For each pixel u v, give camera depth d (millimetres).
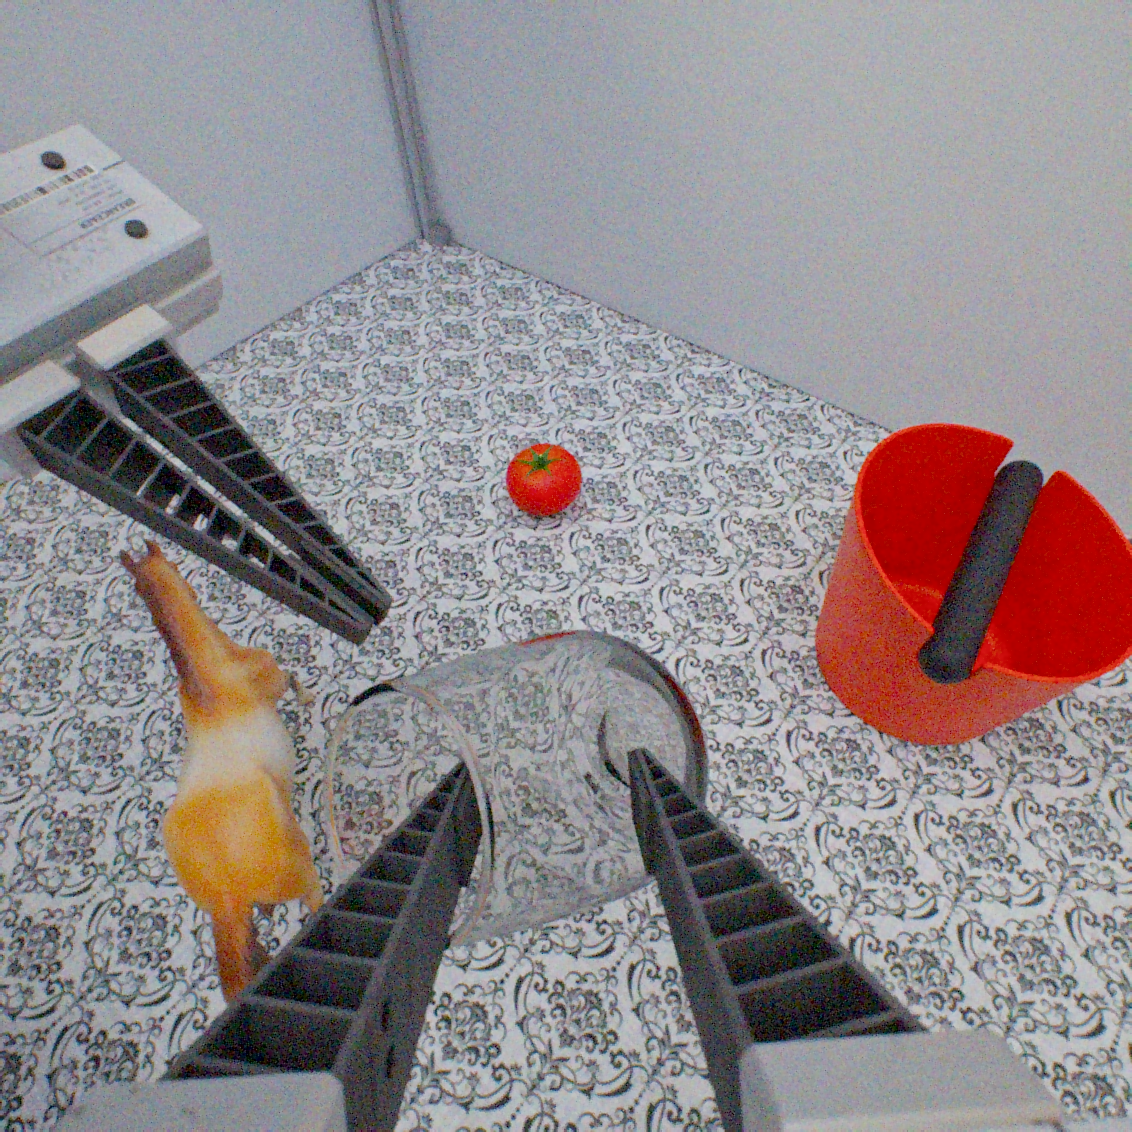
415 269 750
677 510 531
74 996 351
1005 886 365
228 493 210
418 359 655
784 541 509
